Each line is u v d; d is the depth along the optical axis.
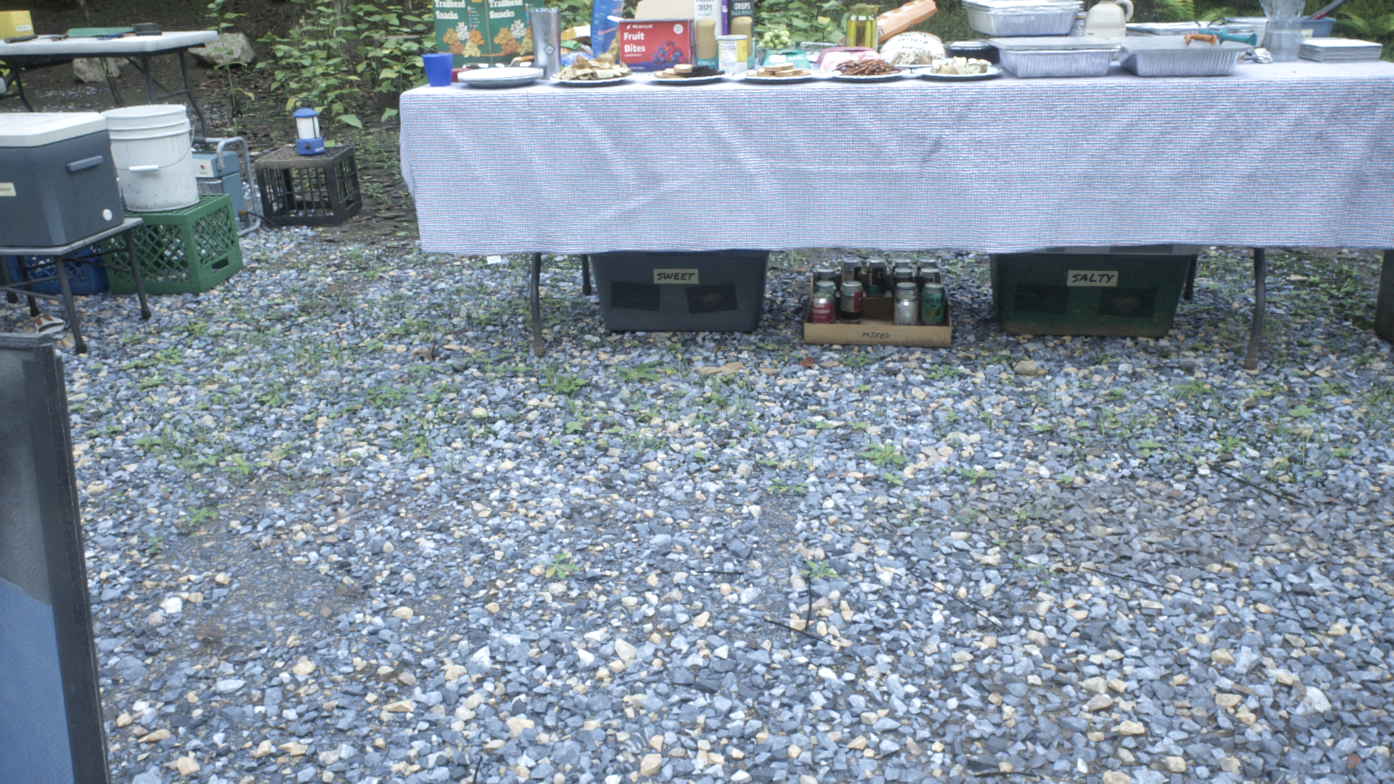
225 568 2.089
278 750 1.610
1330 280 3.547
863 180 2.736
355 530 2.220
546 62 2.978
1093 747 1.569
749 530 2.182
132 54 5.164
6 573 0.555
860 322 3.303
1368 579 1.944
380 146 6.693
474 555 2.117
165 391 2.971
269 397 2.883
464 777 1.556
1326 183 2.589
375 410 2.813
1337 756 1.524
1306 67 2.682
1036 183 2.682
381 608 1.953
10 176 3.102
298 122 4.728
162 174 3.755
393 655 1.834
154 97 5.317
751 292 3.203
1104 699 1.645
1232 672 1.707
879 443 2.514
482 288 3.807
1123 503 2.227
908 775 1.517
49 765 0.575
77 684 0.534
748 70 3.041
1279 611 1.844
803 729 1.625
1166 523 2.138
